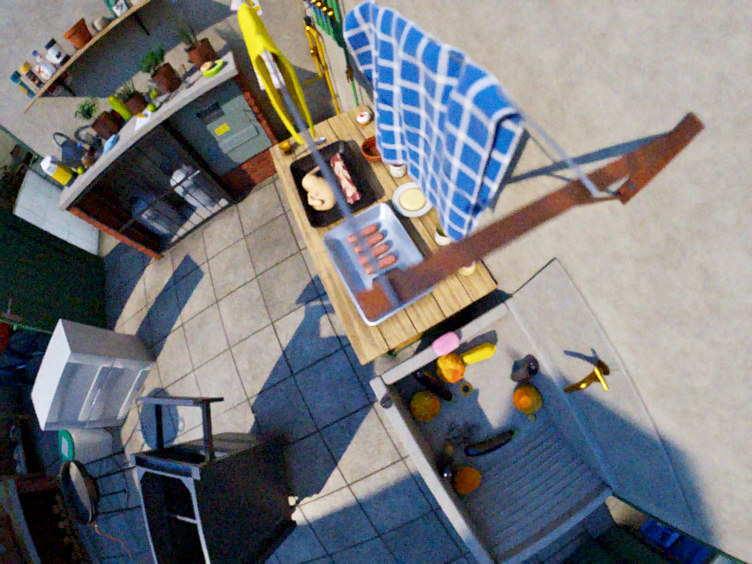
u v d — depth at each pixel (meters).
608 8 0.206
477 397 1.076
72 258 1.525
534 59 0.361
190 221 1.863
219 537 0.713
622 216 0.383
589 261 0.512
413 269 0.174
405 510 1.417
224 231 2.001
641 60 0.218
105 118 0.944
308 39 1.509
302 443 1.542
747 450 0.247
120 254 1.986
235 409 1.596
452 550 1.326
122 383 1.423
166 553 0.649
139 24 0.772
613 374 0.564
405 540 1.353
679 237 0.298
